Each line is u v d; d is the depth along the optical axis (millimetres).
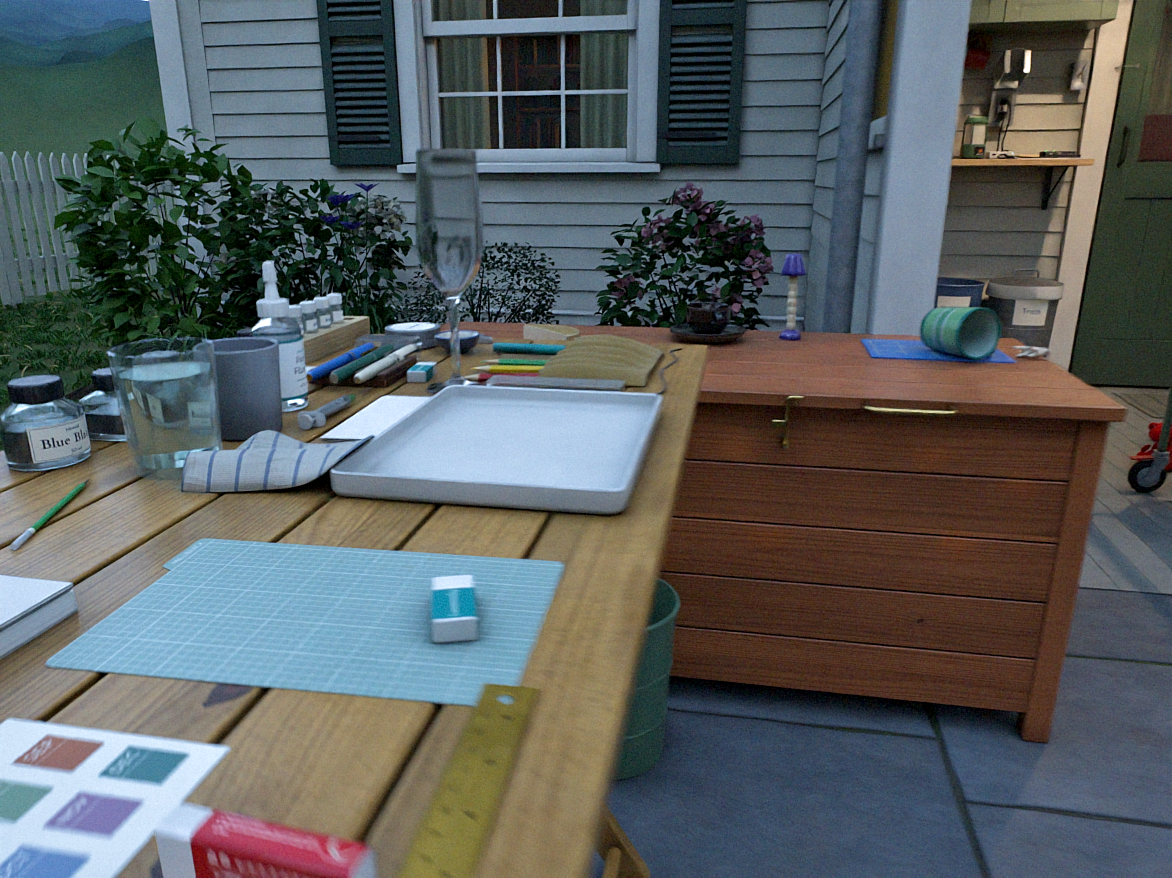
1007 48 3442
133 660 357
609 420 691
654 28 3646
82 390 3549
